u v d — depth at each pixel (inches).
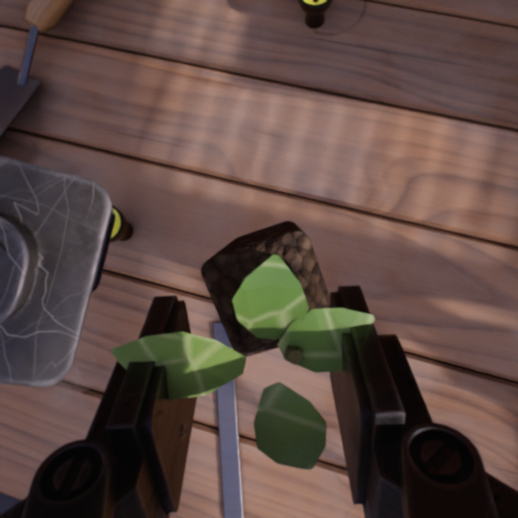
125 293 15.27
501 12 15.40
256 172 15.43
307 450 3.55
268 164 15.43
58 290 2.52
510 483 13.30
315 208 15.05
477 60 15.24
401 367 3.57
